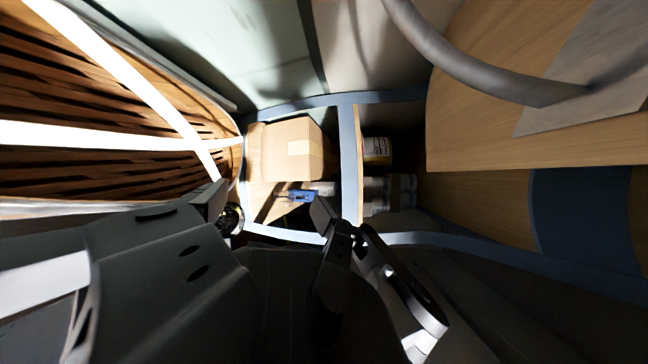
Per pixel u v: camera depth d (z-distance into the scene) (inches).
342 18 7.11
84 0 8.96
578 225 9.89
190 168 7.08
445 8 7.90
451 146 6.55
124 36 8.56
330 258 2.04
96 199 5.64
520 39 5.51
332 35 7.58
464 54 4.53
